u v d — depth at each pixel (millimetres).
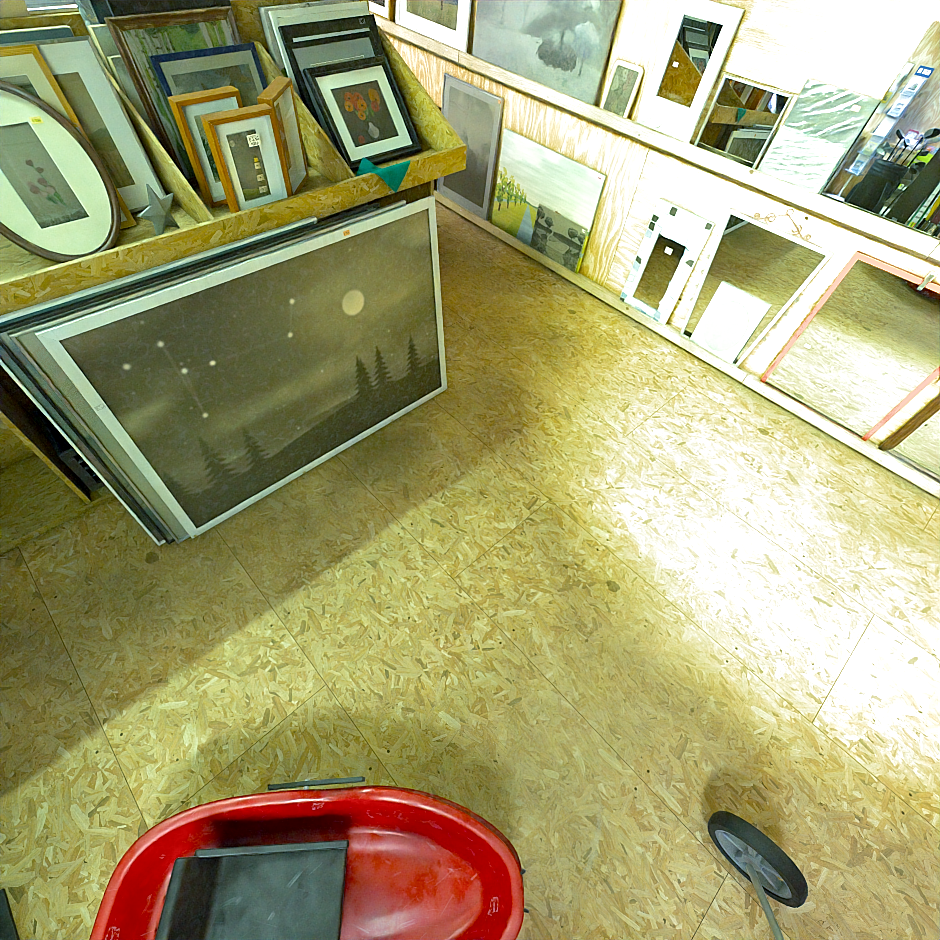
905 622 2009
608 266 3108
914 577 2136
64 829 1458
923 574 2147
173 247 1488
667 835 1535
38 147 1384
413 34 3204
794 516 2287
